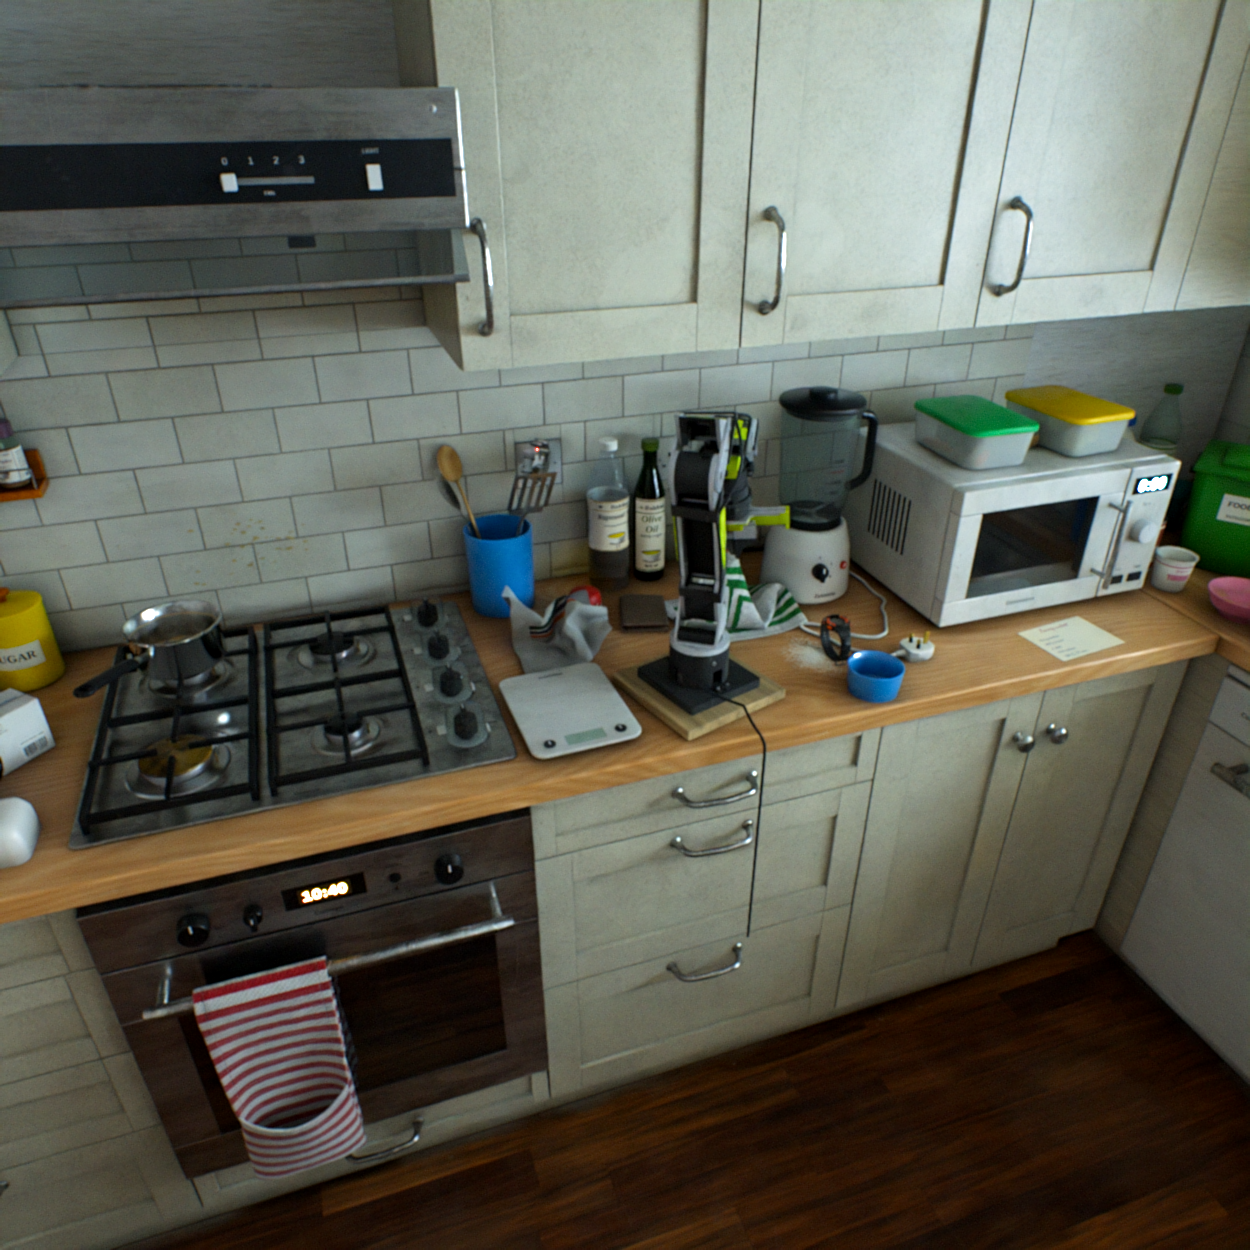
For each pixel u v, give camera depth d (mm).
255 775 1277
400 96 986
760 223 1322
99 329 1399
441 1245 1631
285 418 1548
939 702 1502
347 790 1288
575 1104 1856
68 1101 1367
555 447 1726
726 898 1636
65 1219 1481
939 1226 1657
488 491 1728
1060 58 1351
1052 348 2001
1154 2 1365
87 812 1213
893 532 1741
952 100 1336
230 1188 1566
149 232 971
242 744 1378
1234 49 1436
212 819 1238
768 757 1502
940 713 1519
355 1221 1665
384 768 1329
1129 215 1526
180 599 1636
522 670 1564
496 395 1646
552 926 1514
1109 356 2062
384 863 1303
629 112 1204
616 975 1626
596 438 1748
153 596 1618
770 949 1749
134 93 912
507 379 1639
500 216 1205
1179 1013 2028
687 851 1488
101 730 1361
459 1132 1790
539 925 1503
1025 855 1864
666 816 1479
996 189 1417
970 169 1388
